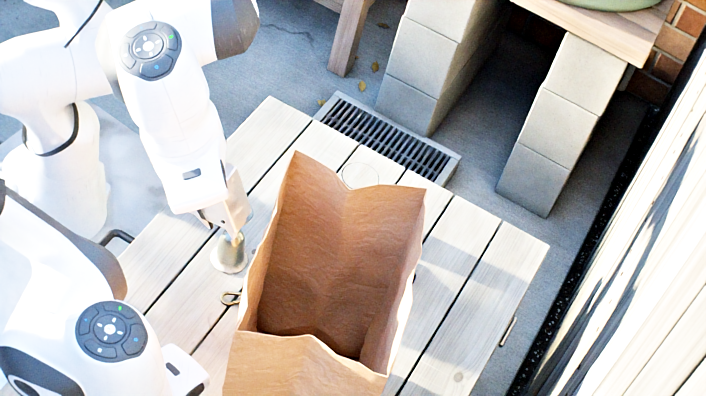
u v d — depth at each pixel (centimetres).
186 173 112.5
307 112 252.8
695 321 62.3
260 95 253.2
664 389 60.8
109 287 107.8
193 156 112.8
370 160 168.4
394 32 279.6
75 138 152.2
